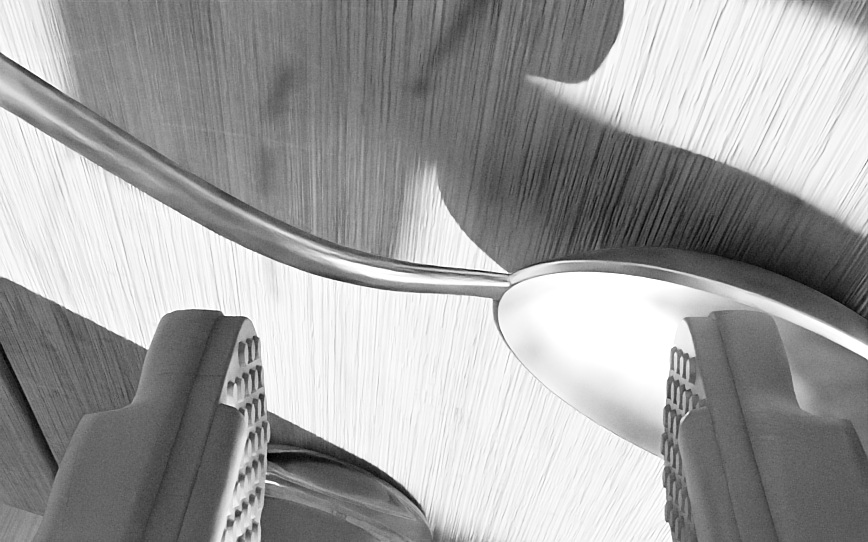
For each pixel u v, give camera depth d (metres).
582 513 0.304
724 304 0.210
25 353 0.318
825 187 0.183
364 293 0.246
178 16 0.192
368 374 0.274
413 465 0.308
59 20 0.201
